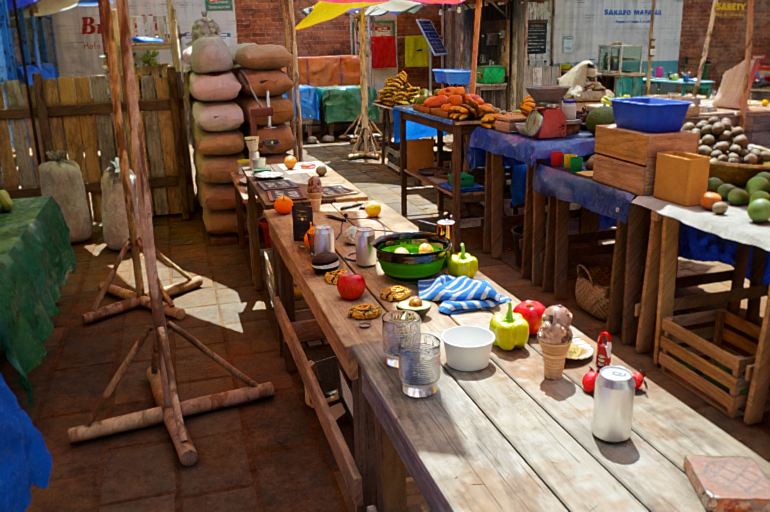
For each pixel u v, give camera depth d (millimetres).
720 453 1168
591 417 1295
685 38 14064
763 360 2587
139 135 2640
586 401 1352
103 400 2701
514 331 1546
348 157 8930
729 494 1018
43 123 5579
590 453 1189
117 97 3820
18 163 5698
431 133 6129
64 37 10935
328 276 2153
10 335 2634
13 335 2660
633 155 3155
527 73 10068
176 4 11266
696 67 14323
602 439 1210
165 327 2781
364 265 2281
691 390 2959
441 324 1817
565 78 9204
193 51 5108
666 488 1083
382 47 12235
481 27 10979
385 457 1626
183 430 2579
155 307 2751
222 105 5150
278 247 2856
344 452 1977
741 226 2597
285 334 2942
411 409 1345
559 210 3900
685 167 2890
